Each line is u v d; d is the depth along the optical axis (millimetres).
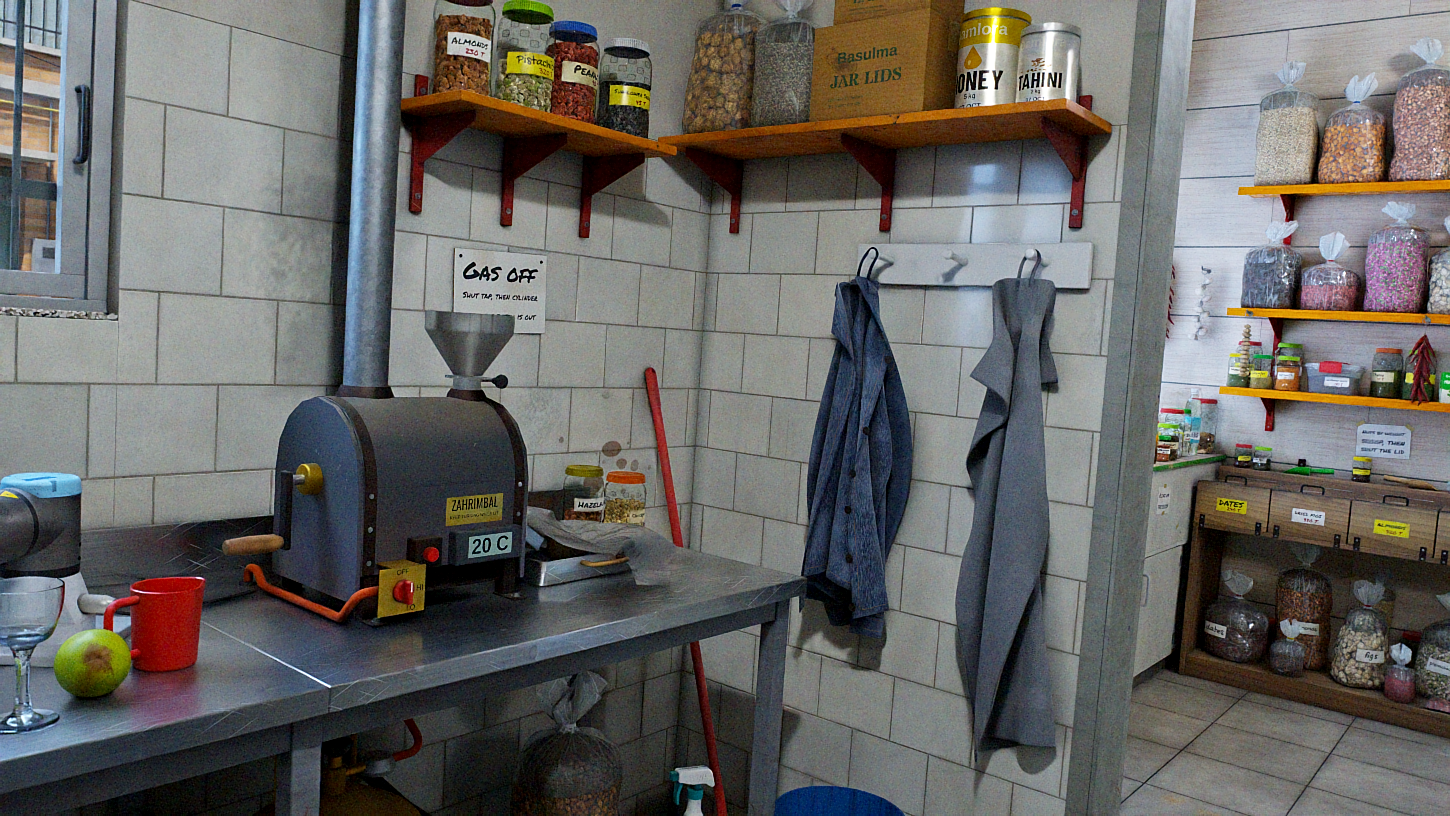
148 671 1275
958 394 2250
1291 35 4654
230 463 1796
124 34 1614
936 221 2277
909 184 2319
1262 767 3537
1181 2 2023
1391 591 4351
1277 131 4493
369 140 1620
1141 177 1993
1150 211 1994
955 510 2256
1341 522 4150
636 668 2639
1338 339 4552
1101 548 2051
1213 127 4872
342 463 1544
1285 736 3855
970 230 2227
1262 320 4748
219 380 1768
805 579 2042
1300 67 4633
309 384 1895
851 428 2226
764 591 1942
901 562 2343
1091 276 2061
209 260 1736
